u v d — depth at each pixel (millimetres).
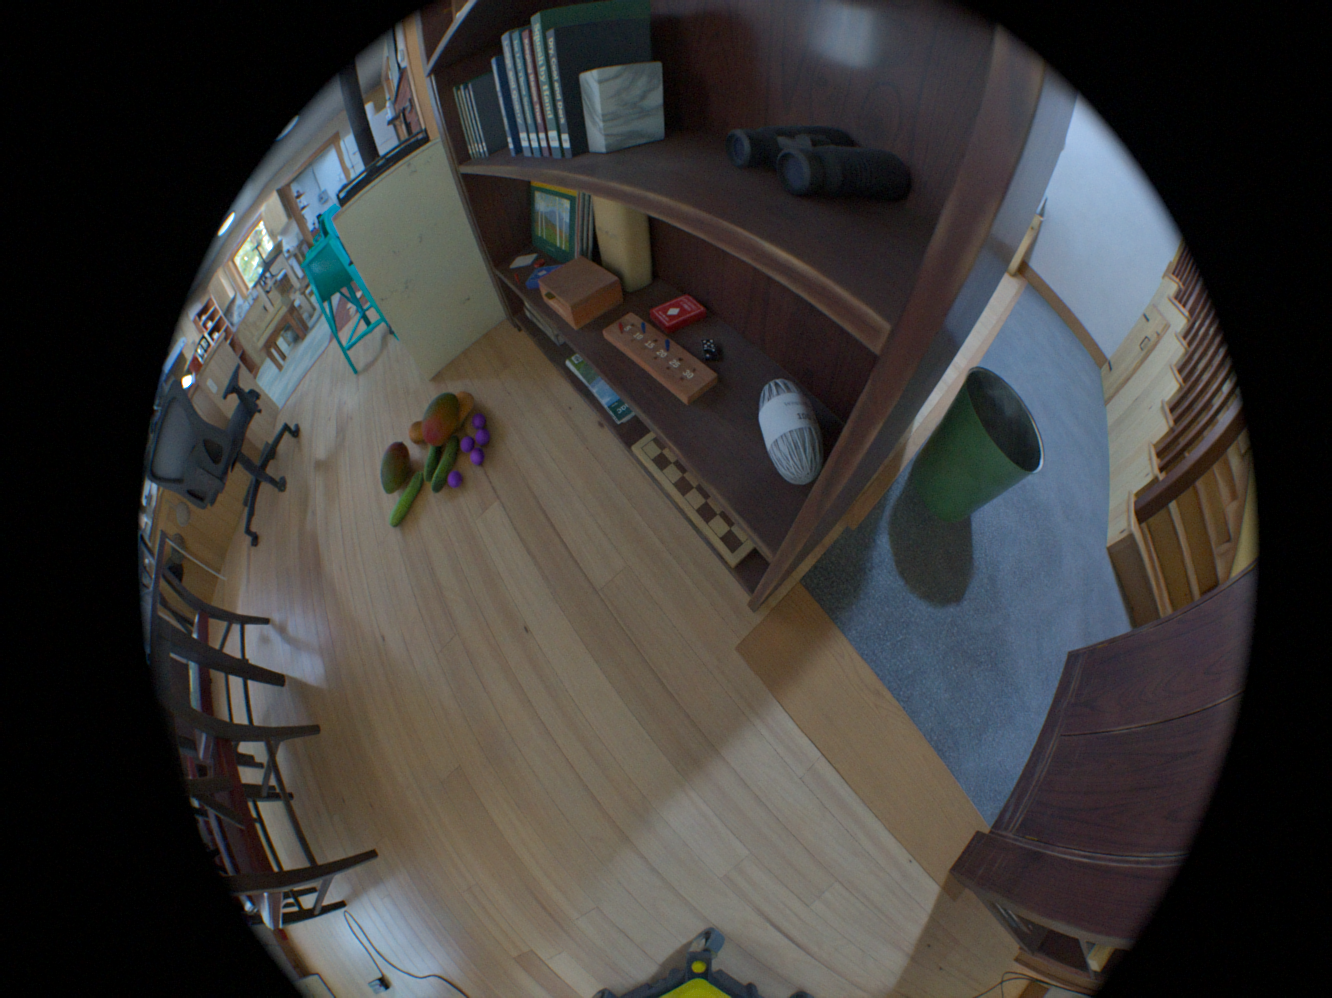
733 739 636
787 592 727
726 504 498
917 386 202
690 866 552
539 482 804
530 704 648
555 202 592
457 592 717
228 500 657
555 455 828
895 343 152
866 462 280
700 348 596
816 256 169
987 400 640
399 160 318
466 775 588
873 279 165
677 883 539
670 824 581
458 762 603
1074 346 1280
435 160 403
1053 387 1039
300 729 476
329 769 526
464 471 819
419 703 629
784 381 485
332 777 519
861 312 158
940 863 514
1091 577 733
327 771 521
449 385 928
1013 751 588
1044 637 678
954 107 94
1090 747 372
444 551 748
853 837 569
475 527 768
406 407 911
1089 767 340
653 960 468
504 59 142
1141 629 354
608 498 790
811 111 206
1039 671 649
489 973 398
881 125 171
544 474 811
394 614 693
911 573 740
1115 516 761
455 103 254
